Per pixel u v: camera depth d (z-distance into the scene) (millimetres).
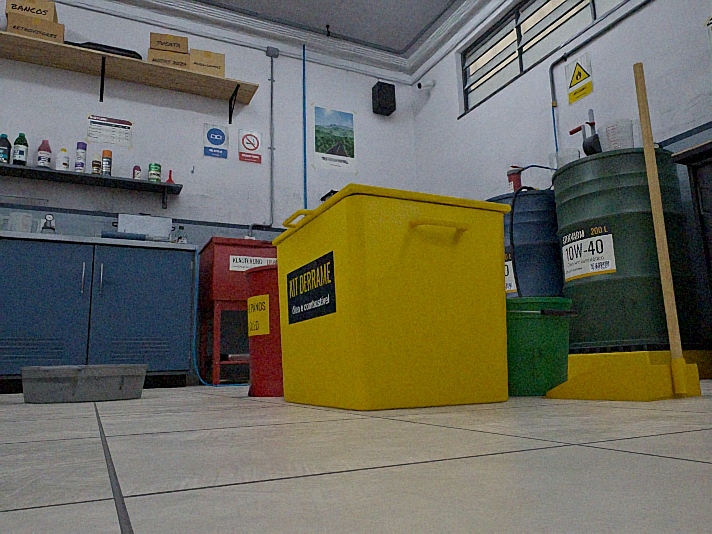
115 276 3263
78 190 3814
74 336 3112
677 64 2841
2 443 666
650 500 306
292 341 1351
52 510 321
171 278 3403
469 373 1125
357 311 1044
